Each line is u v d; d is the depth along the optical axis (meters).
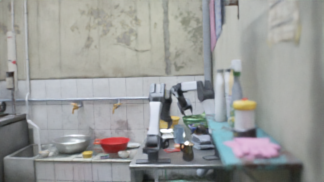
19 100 3.596
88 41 3.526
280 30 0.906
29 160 3.017
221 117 1.350
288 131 0.862
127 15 3.471
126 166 2.934
